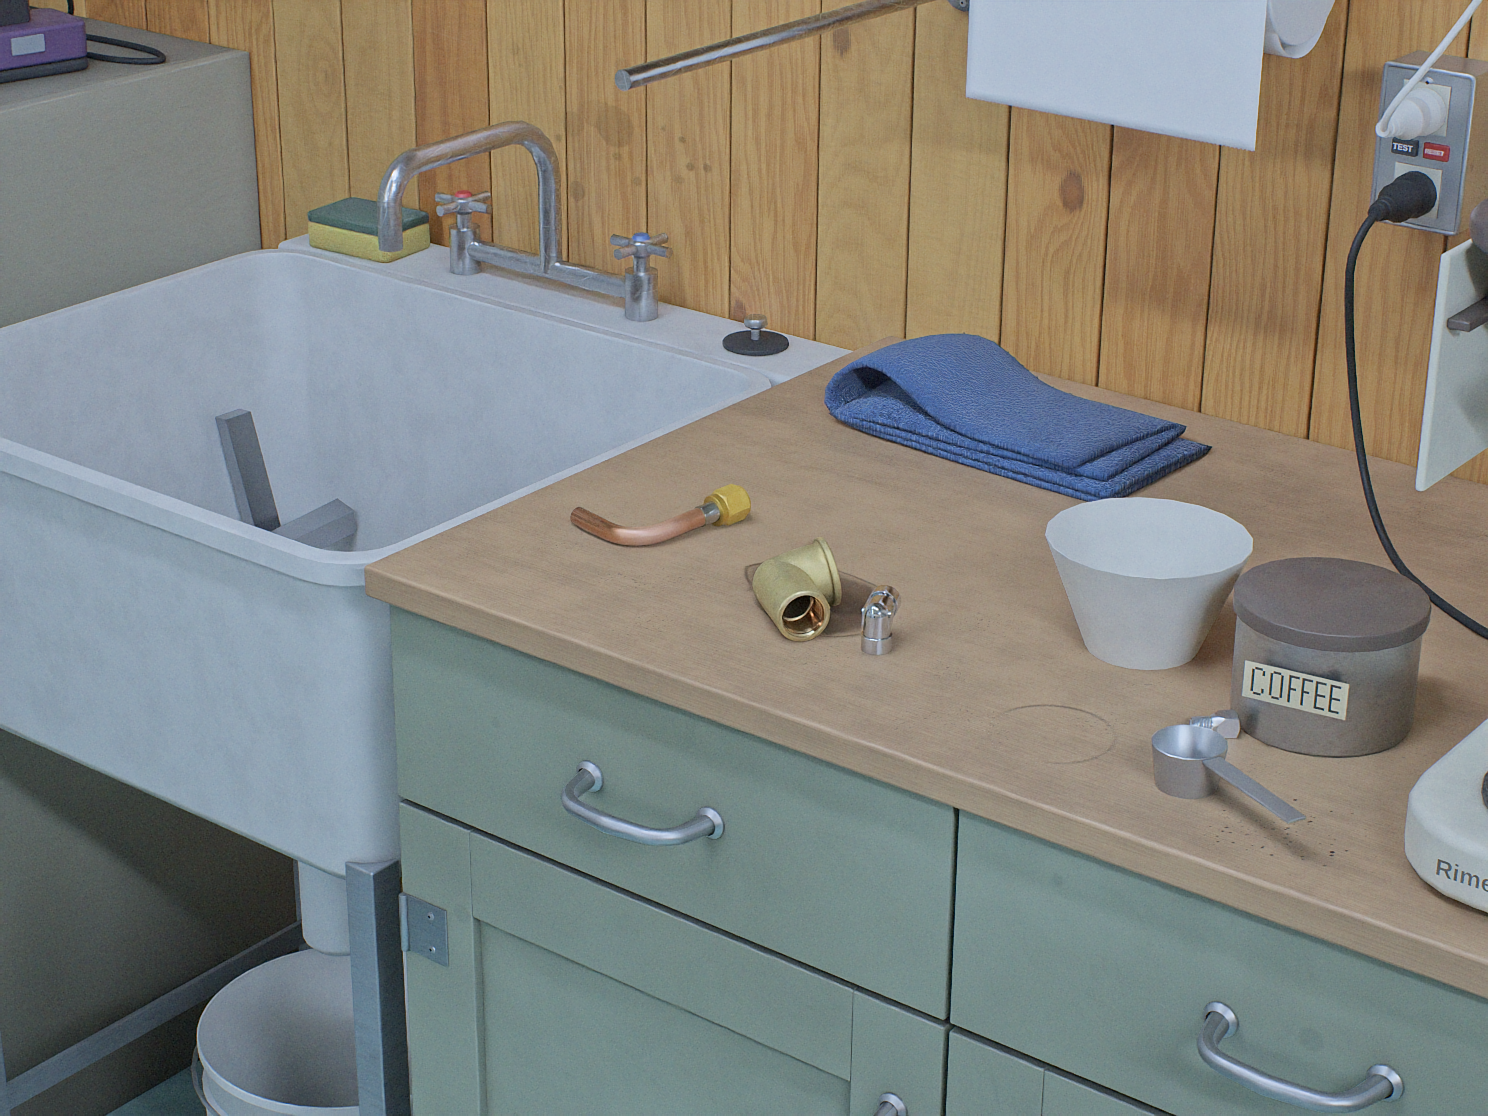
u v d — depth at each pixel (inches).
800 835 64.33
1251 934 57.19
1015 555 71.19
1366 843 57.50
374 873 77.21
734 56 73.00
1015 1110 62.85
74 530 79.47
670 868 67.41
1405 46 73.61
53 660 82.91
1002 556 71.12
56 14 98.72
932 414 77.47
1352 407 72.11
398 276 94.82
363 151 99.50
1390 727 61.10
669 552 71.18
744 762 64.71
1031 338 84.06
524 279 94.62
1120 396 82.17
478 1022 74.10
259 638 75.89
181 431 95.72
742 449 77.92
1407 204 71.27
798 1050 66.64
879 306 87.26
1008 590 69.16
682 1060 69.82
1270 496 75.04
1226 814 58.60
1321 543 72.08
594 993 71.11
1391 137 72.54
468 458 94.36
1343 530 72.90
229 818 80.33
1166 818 58.42
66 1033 106.51
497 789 70.46
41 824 102.76
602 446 90.45
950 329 85.82
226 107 101.17
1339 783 59.92
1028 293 83.61
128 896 107.35
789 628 66.25
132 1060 109.82
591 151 92.71
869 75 84.70
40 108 94.44
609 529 71.47
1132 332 81.77
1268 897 56.04
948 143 83.68
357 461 97.79
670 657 65.44
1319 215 76.75
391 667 74.78
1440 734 62.10
